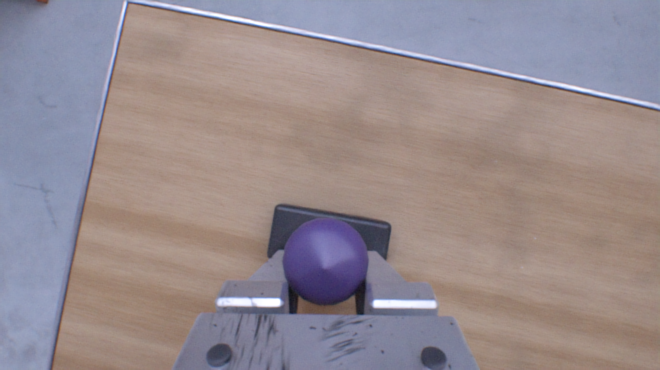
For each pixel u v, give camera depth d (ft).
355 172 0.583
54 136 3.659
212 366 0.263
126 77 0.600
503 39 3.472
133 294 0.598
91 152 0.600
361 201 0.582
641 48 3.416
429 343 0.286
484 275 0.574
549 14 3.454
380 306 0.341
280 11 3.565
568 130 0.569
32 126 3.670
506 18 3.472
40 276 3.660
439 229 0.577
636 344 0.563
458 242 0.576
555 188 0.569
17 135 3.676
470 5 3.487
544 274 0.570
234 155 0.591
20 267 3.670
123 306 0.598
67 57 3.657
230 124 0.592
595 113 0.567
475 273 0.574
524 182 0.571
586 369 0.566
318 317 0.314
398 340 0.289
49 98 3.663
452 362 0.269
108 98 0.601
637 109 0.564
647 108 0.568
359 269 0.375
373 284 0.366
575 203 0.568
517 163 0.572
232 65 0.592
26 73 3.675
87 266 0.601
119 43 0.605
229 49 0.592
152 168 0.597
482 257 0.574
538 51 3.458
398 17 3.516
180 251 0.594
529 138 0.571
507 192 0.573
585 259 0.567
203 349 0.279
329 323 0.307
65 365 0.602
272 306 0.341
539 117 0.571
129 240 0.598
